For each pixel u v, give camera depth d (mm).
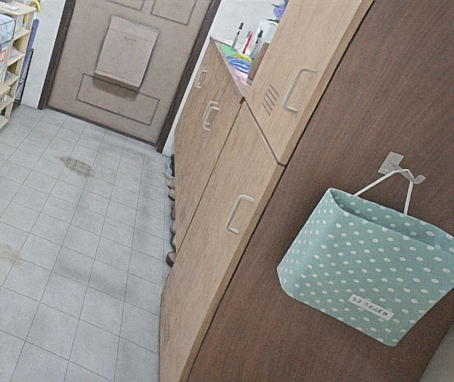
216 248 1234
